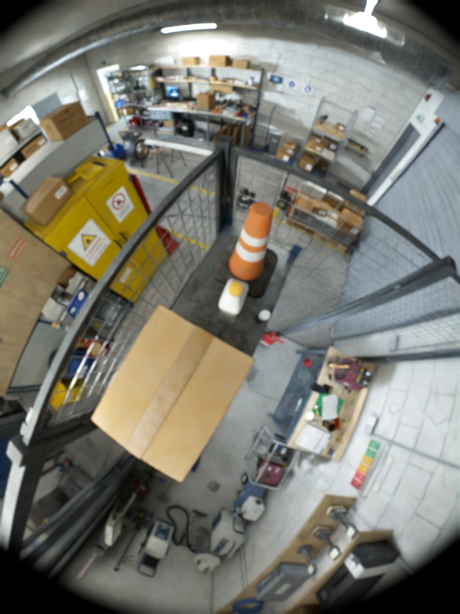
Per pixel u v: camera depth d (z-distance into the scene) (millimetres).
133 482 1491
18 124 1088
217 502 1582
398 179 1922
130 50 2256
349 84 1845
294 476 1433
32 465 189
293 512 1032
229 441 1930
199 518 1462
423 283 477
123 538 990
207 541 1178
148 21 633
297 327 1702
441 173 1051
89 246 1324
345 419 1296
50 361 1617
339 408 1334
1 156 1011
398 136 2087
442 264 382
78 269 1758
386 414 982
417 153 1430
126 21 610
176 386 370
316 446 1214
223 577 717
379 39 358
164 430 335
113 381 365
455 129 641
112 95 3912
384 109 1873
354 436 1143
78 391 1895
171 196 399
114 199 1338
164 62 2386
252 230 456
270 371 2263
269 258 710
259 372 2257
